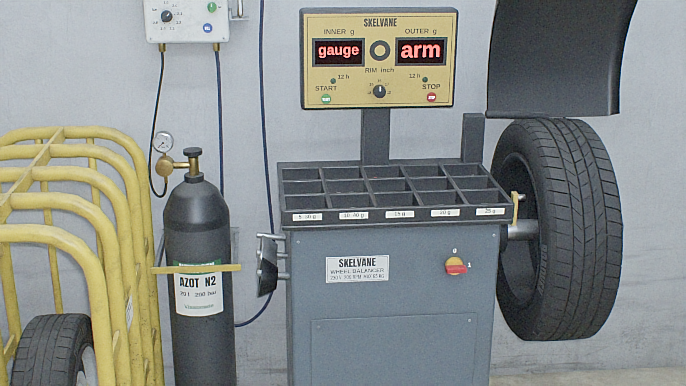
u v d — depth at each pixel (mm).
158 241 2765
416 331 2219
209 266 2530
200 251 2539
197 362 2667
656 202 2905
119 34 2527
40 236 1765
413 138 2734
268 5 2543
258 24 2559
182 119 2635
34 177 2129
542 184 2138
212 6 2406
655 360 3128
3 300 2779
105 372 1890
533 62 2576
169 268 2519
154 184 2697
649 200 2900
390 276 2160
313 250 2113
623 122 2791
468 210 2089
